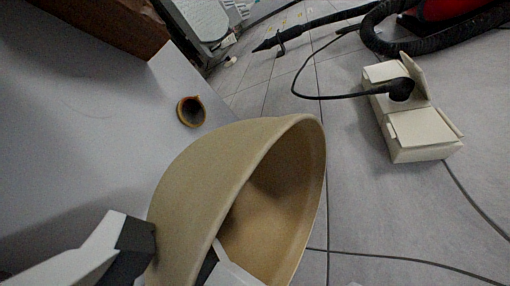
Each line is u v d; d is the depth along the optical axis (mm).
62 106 98
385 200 200
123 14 100
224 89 801
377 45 319
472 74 227
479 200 149
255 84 640
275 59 703
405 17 386
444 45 269
